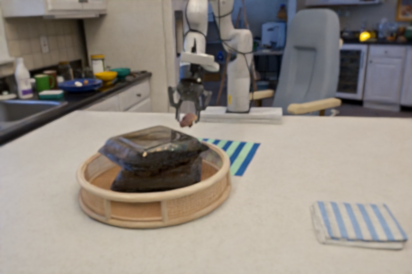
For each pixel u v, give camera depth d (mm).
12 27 2304
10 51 2298
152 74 2951
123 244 736
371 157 1117
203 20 1095
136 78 2658
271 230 764
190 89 1072
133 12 2828
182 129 1457
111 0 2841
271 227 775
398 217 795
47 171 1104
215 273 645
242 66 1448
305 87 2825
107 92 2226
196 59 978
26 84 2072
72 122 1613
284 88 2980
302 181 977
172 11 2778
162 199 767
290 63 2919
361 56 4897
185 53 972
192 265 667
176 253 702
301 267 653
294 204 863
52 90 2288
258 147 1229
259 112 1511
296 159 1122
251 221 798
